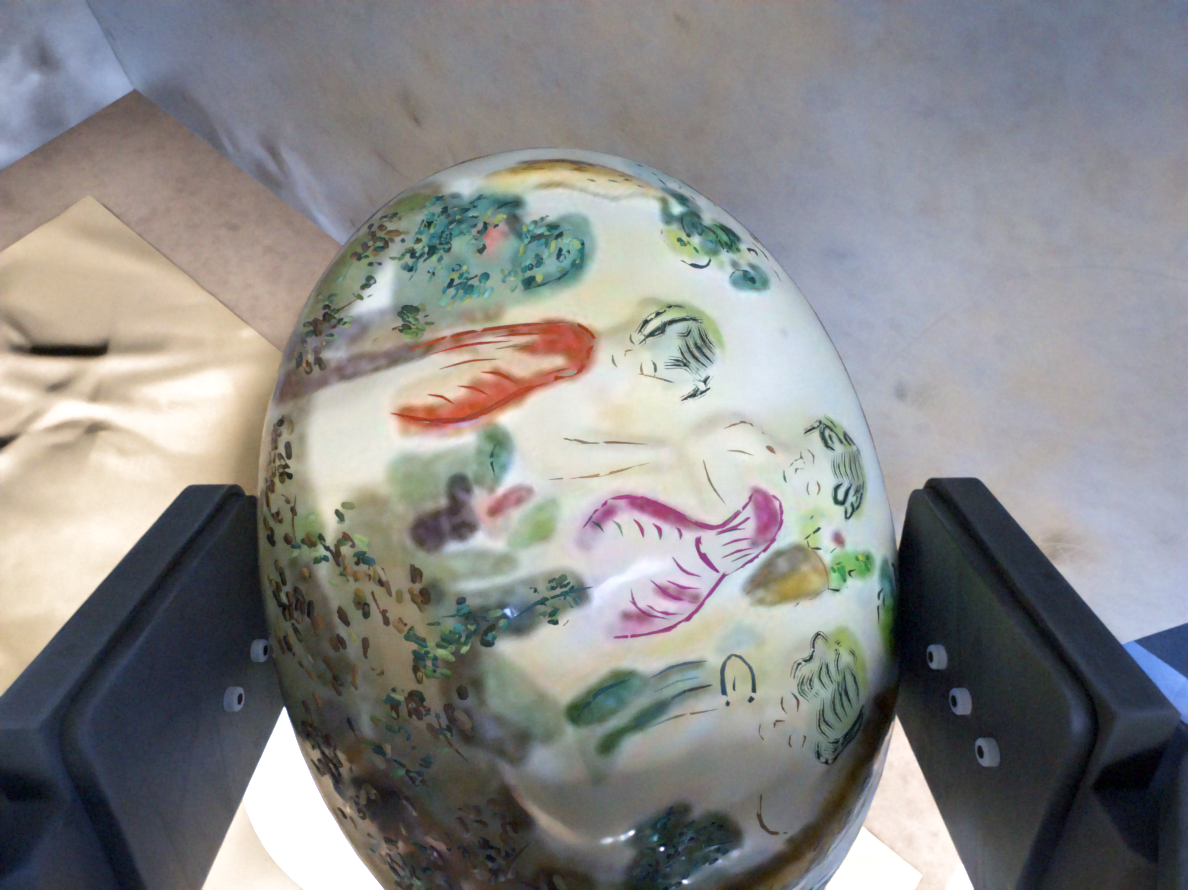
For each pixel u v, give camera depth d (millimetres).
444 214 91
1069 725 65
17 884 59
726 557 81
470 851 82
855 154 157
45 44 361
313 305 95
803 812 85
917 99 141
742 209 188
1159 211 128
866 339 192
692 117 178
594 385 82
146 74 382
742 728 81
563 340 84
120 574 78
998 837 76
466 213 91
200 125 383
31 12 348
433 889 84
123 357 340
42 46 360
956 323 171
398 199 99
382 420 83
